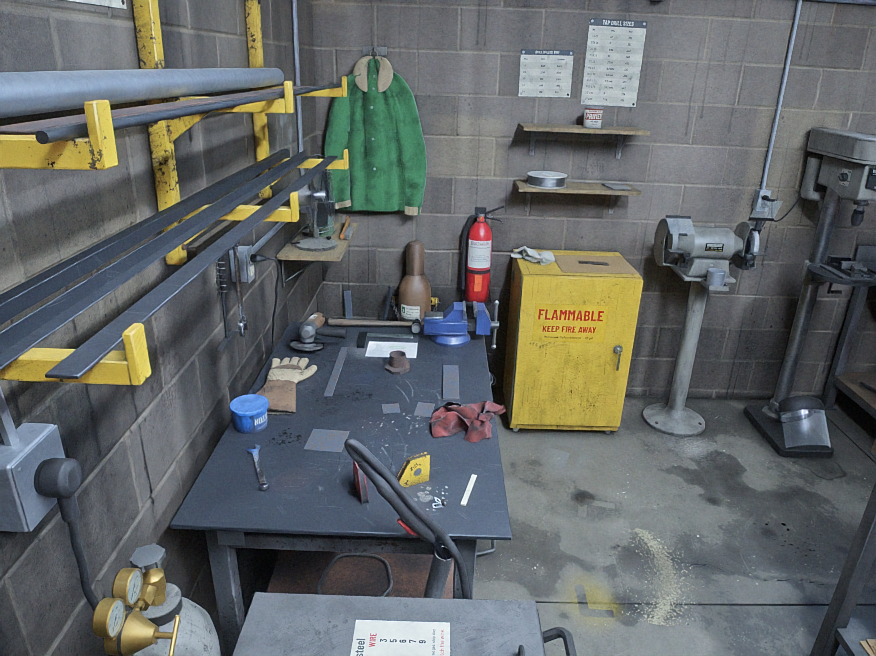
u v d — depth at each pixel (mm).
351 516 1419
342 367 2115
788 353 3365
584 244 3417
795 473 3075
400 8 2981
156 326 1442
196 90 1397
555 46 3038
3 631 927
